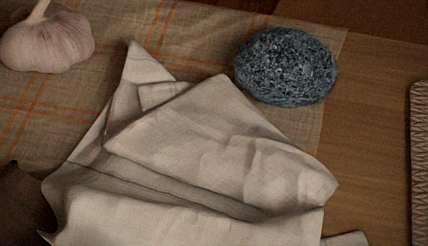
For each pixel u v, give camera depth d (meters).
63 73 0.696
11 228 0.611
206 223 0.590
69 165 0.648
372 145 0.664
